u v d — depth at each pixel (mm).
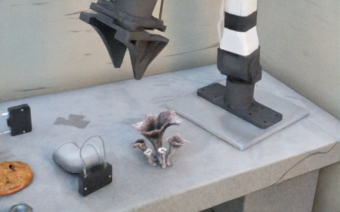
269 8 1261
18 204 742
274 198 1040
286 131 1034
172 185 840
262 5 1284
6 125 965
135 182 839
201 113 1051
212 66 1306
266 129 1013
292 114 1081
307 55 1165
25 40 1030
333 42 1088
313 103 1163
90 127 984
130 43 665
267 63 1302
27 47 1037
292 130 1040
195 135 990
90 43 1112
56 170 850
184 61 1272
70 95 1097
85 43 1105
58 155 839
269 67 1297
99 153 845
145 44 727
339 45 1074
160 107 1082
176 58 1255
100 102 1079
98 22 701
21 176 799
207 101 1102
